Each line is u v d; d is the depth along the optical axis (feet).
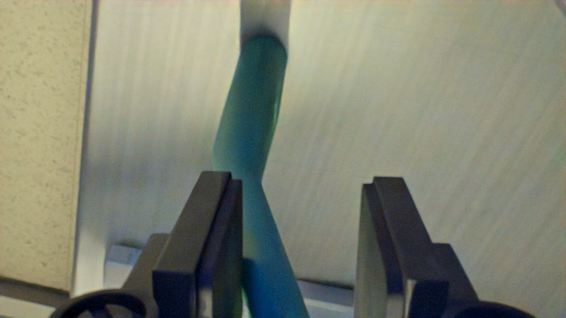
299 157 0.734
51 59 4.068
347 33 0.635
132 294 0.236
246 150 0.485
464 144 0.706
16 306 5.001
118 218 0.816
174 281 0.239
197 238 0.266
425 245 0.264
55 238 5.077
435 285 0.236
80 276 0.891
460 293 0.277
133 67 0.678
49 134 4.440
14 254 5.230
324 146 0.722
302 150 0.728
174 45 0.658
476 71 0.650
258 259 0.366
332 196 0.767
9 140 4.500
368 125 0.700
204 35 0.648
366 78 0.665
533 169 0.720
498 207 0.757
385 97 0.677
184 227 0.277
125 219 0.817
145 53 0.666
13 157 4.593
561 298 0.845
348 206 0.774
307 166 0.742
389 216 0.294
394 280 0.246
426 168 0.730
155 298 0.242
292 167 0.744
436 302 0.238
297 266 0.846
